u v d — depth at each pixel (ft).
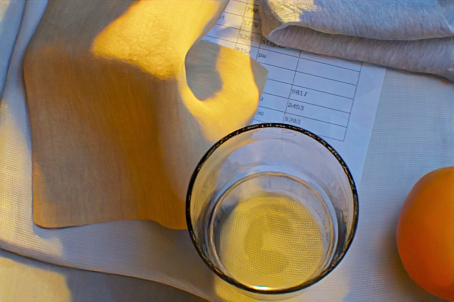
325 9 1.898
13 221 1.927
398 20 1.880
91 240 1.913
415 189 1.808
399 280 1.880
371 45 1.948
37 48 1.955
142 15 1.846
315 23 1.908
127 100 1.847
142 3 1.866
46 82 1.946
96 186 1.926
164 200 1.811
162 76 1.755
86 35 1.896
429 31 1.876
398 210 1.915
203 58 1.982
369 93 1.972
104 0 1.951
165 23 1.802
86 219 1.917
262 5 1.953
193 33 1.773
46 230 1.921
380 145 1.947
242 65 1.971
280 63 1.992
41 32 1.979
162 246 1.907
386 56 1.947
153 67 1.774
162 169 1.790
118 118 1.886
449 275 1.742
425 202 1.767
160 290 1.892
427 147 1.943
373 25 1.890
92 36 1.885
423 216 1.761
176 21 1.793
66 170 1.932
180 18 1.794
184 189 1.780
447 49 1.926
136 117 1.846
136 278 1.898
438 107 1.962
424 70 1.950
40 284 1.900
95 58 1.866
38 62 1.948
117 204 1.921
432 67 1.939
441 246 1.741
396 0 1.904
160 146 1.778
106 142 1.920
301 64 1.990
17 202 1.935
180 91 1.738
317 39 1.955
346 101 1.969
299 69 1.988
